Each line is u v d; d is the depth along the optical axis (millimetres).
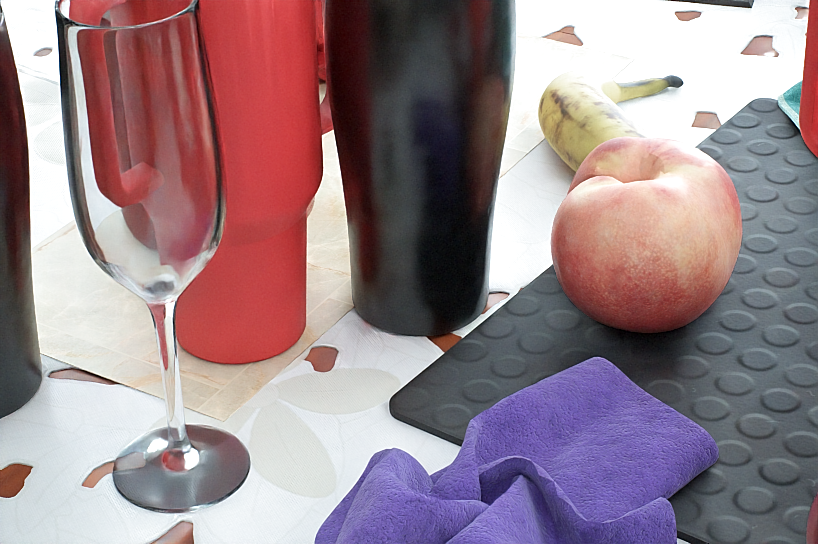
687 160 828
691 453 756
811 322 855
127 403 824
